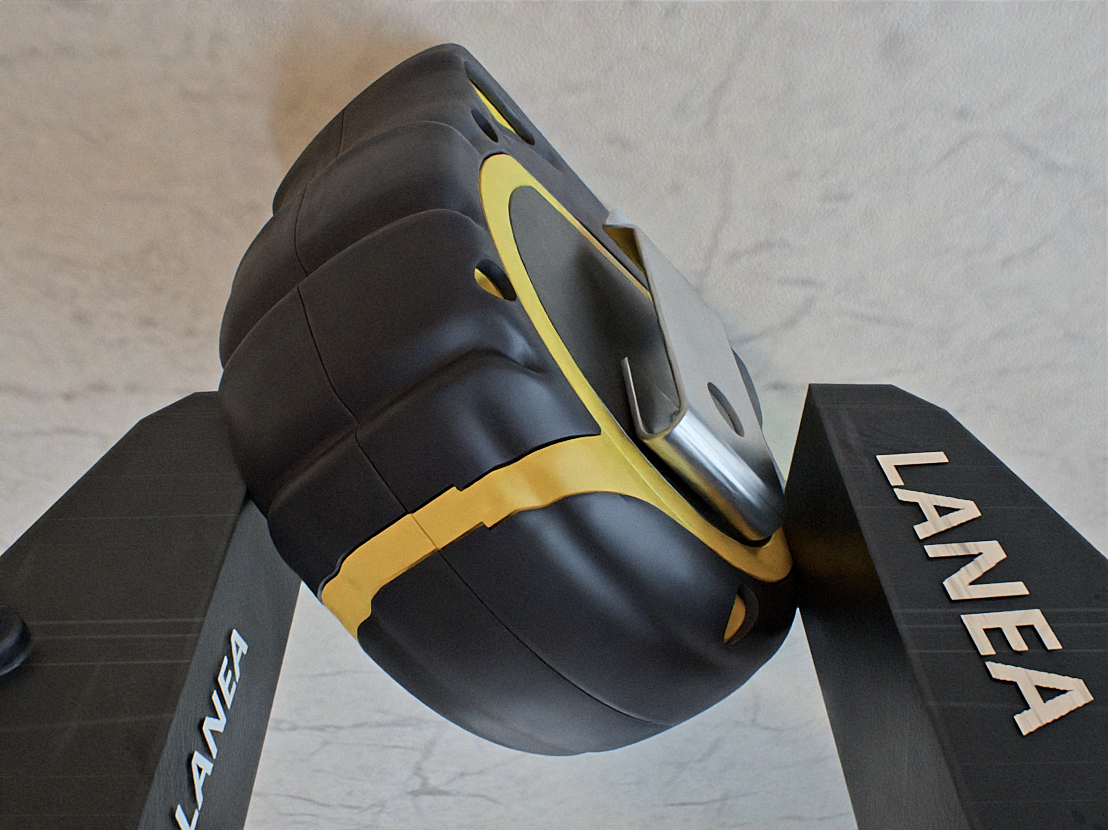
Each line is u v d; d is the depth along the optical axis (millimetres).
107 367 160
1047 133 143
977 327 166
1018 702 79
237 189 141
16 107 131
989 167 147
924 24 132
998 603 87
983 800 72
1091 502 198
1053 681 80
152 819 73
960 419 180
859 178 146
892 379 173
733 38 131
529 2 127
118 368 160
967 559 91
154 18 125
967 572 89
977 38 133
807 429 112
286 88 132
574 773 255
